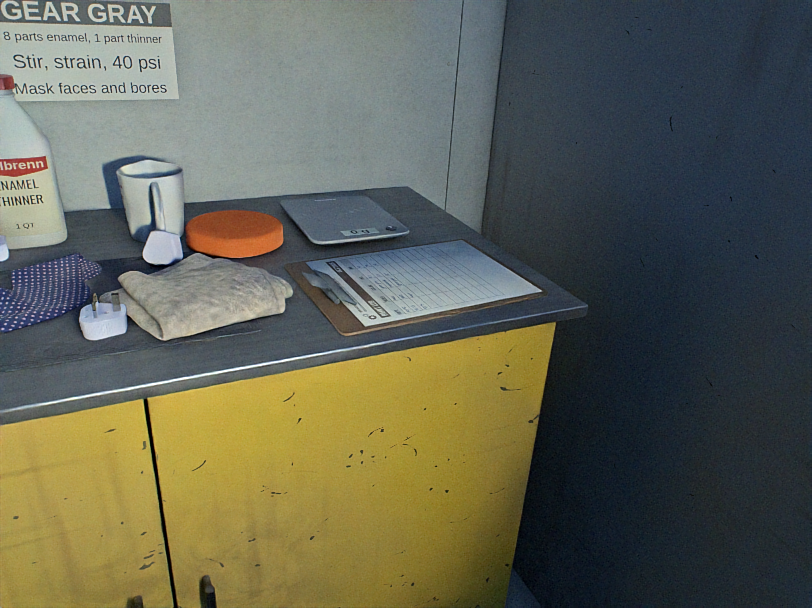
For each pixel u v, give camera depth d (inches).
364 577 39.09
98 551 30.24
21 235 37.32
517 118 52.10
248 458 31.62
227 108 45.76
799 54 30.88
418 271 37.59
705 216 37.03
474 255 40.34
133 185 37.72
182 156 45.84
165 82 42.98
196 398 28.98
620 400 45.70
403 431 35.29
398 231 41.93
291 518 34.51
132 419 28.09
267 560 35.07
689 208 37.97
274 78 46.24
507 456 39.96
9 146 35.25
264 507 33.39
